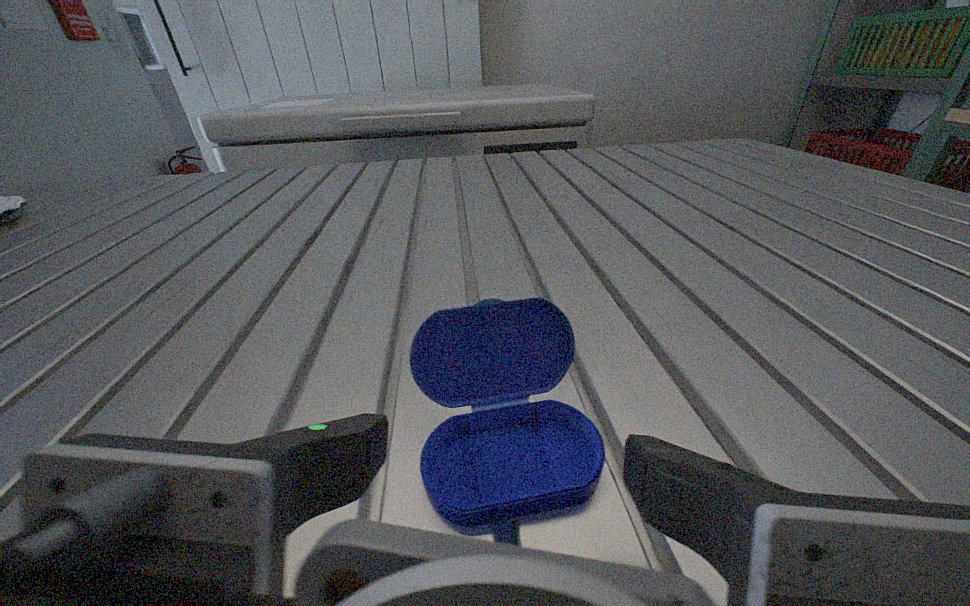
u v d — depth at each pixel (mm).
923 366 224
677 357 239
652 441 131
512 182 589
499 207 492
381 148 916
